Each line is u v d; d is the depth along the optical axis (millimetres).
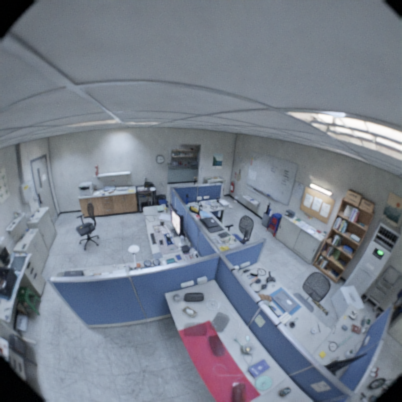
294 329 1257
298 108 381
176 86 329
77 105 397
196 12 77
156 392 819
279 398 499
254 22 84
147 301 1650
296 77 188
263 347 1136
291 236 3753
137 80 268
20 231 1646
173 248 2512
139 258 3101
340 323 1145
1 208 1068
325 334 1078
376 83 86
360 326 960
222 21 90
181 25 98
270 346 1048
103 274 1406
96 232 3591
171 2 60
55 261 2269
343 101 203
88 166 4035
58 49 68
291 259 3444
